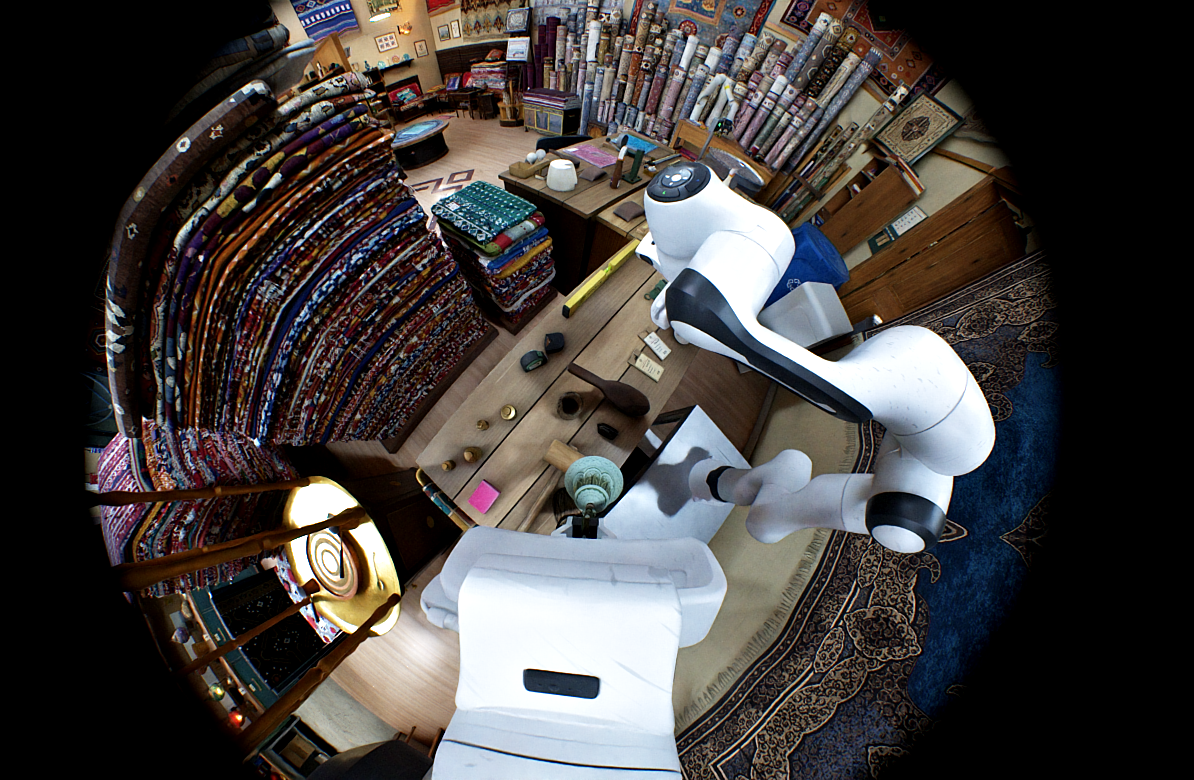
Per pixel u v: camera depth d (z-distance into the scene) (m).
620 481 0.308
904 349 0.079
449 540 0.934
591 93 1.558
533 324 1.588
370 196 0.369
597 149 1.046
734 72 0.767
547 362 0.637
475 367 1.485
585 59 1.333
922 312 0.412
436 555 0.815
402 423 1.266
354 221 0.386
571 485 0.317
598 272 0.661
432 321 0.960
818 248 1.066
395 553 0.566
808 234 1.093
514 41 1.215
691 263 0.196
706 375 1.630
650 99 1.445
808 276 1.280
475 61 1.591
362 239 0.428
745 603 0.680
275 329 0.334
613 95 1.603
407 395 1.162
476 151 2.151
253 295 0.239
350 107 0.158
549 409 0.610
